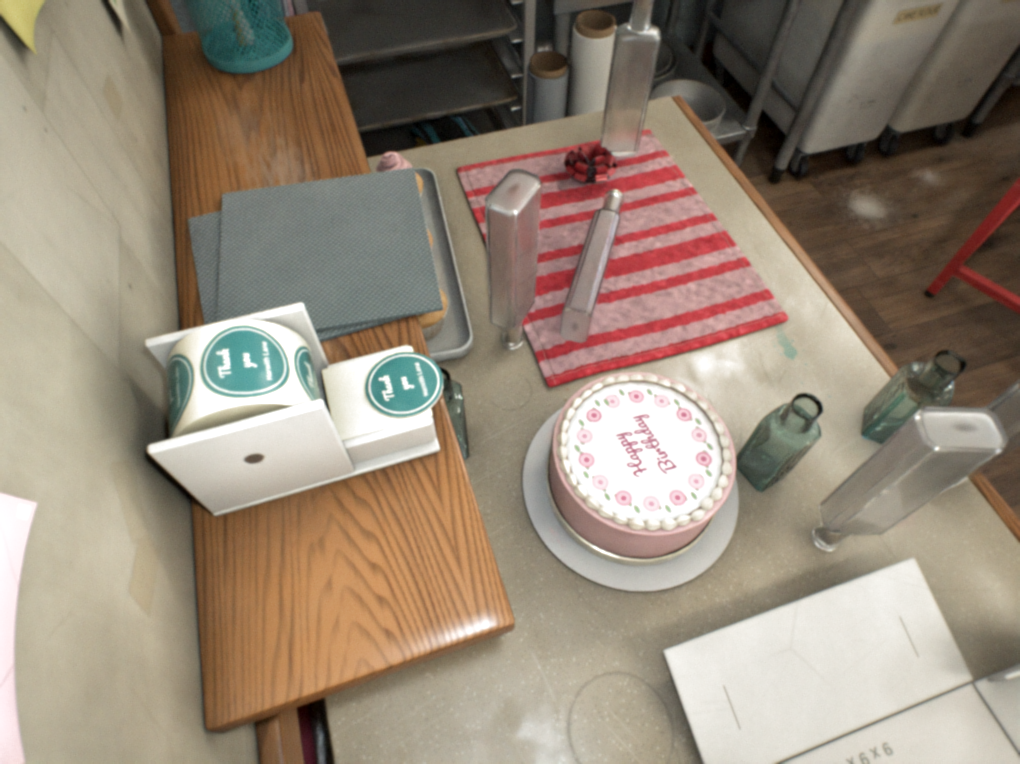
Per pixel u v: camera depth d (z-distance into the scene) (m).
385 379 0.370
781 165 2.117
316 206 0.488
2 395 0.219
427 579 0.339
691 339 0.695
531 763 0.482
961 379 1.752
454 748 0.487
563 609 0.543
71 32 0.382
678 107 0.931
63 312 0.277
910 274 1.963
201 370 0.306
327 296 0.439
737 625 0.509
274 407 0.304
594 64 1.024
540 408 0.652
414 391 0.366
